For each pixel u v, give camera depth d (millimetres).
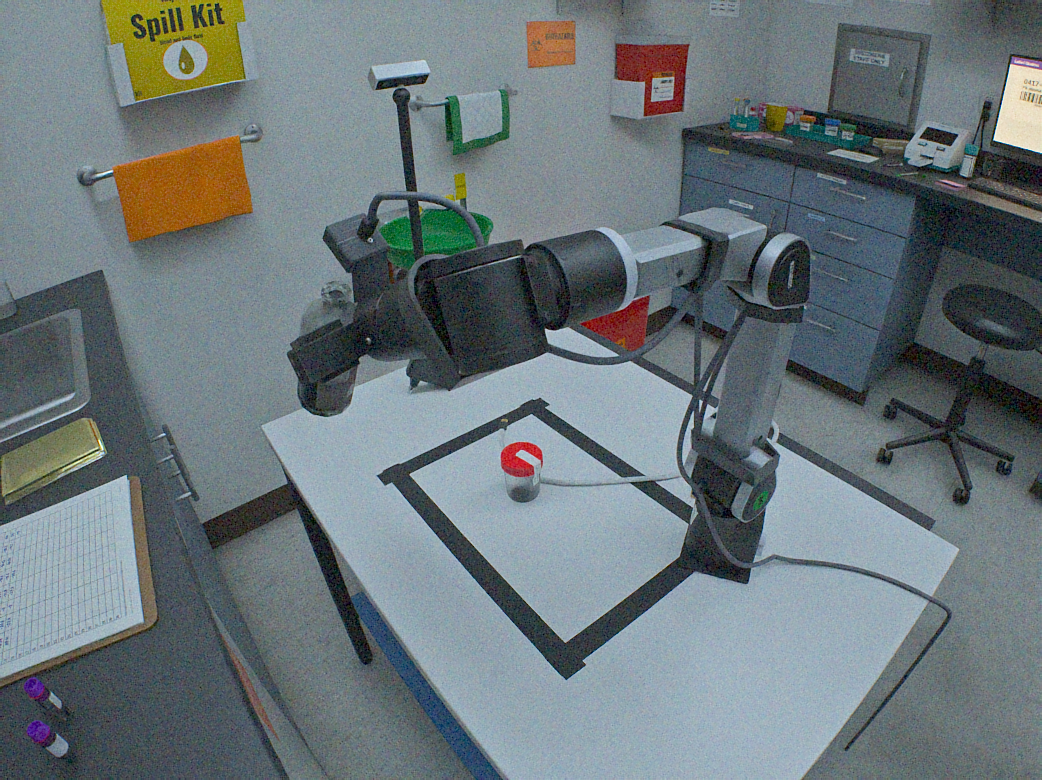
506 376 1076
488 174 1770
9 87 904
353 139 1451
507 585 692
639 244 399
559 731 538
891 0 1903
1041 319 1495
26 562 481
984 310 1538
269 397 1602
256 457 1649
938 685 1208
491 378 1071
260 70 1227
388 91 1453
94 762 337
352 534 762
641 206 2293
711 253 412
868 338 1982
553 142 1877
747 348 555
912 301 2099
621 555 727
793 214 2040
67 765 333
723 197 2250
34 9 876
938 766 1043
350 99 1398
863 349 2013
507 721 548
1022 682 1171
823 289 2057
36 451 614
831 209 1916
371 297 419
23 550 494
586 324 1855
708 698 560
